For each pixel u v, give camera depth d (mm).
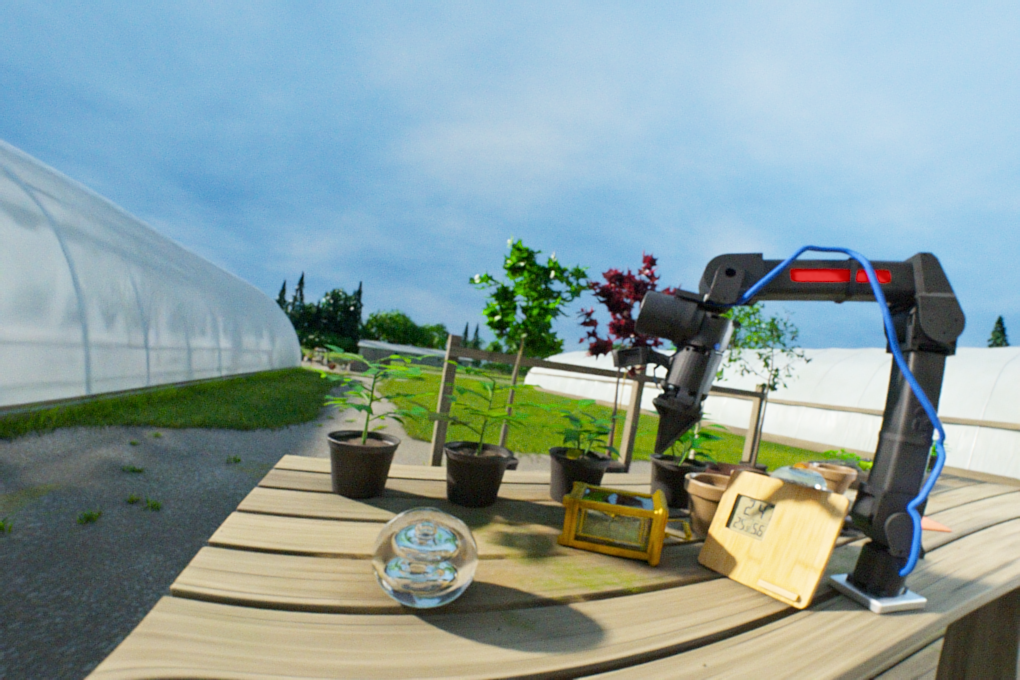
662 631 304
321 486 573
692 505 579
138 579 957
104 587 864
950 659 490
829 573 418
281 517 436
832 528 347
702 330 429
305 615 264
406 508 545
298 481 574
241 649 202
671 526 595
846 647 258
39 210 2421
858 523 373
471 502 585
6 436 1705
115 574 936
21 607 743
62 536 1025
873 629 281
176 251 5843
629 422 3631
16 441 1670
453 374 3045
